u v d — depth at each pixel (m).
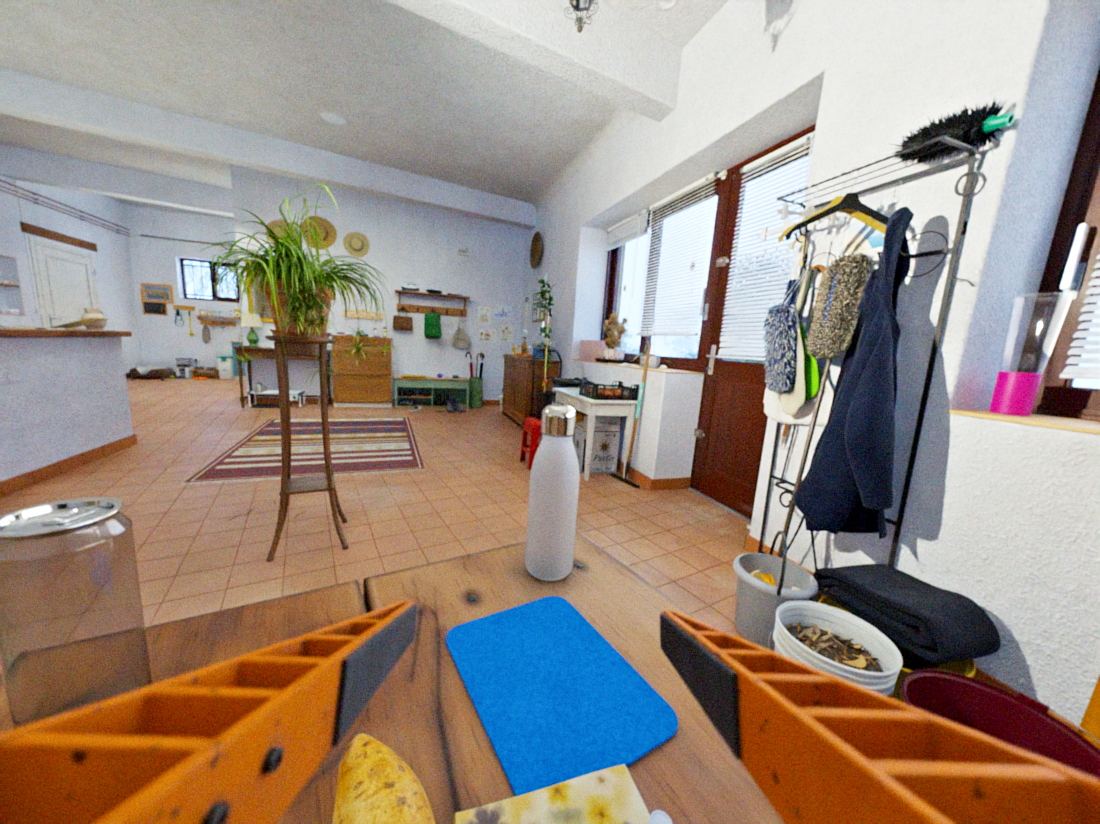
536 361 4.878
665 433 3.087
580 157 4.320
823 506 1.520
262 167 4.382
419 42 2.801
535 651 0.394
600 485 3.188
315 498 2.610
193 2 2.575
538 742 0.304
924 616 1.220
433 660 0.380
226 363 8.083
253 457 3.347
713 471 3.005
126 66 3.269
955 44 1.403
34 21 2.832
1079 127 1.360
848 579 1.434
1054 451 1.189
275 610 0.433
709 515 2.722
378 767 0.235
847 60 1.745
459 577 0.514
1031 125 1.281
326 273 1.838
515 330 6.739
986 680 1.322
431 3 2.082
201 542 2.003
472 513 2.532
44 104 3.532
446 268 6.208
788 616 1.353
